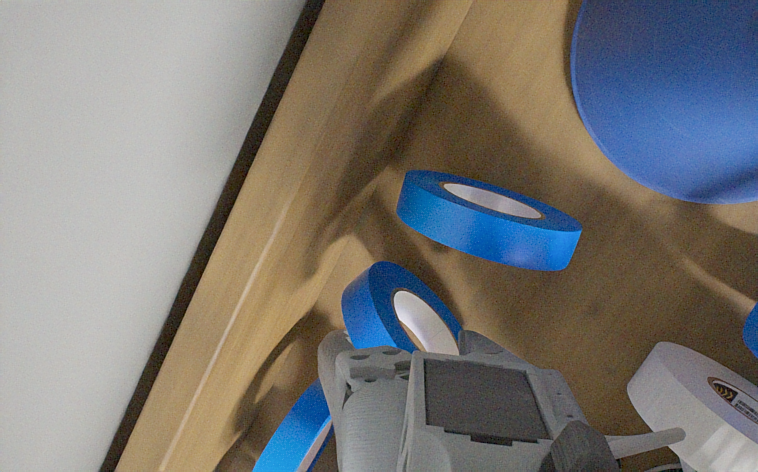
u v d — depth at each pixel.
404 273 0.286
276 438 0.265
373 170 0.274
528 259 0.219
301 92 0.194
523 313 0.288
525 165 0.276
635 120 0.234
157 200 0.186
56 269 0.161
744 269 0.258
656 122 0.227
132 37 0.139
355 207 0.282
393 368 0.177
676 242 0.263
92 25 0.127
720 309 0.263
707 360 0.262
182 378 0.227
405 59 0.227
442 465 0.117
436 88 0.281
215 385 0.238
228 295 0.215
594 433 0.116
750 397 0.243
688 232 0.261
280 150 0.199
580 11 0.252
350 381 0.178
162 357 0.255
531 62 0.267
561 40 0.262
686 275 0.265
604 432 0.287
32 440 0.198
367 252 0.305
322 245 0.267
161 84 0.157
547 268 0.225
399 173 0.293
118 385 0.232
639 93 0.226
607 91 0.241
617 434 0.285
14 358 0.165
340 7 0.186
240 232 0.209
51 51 0.121
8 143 0.124
